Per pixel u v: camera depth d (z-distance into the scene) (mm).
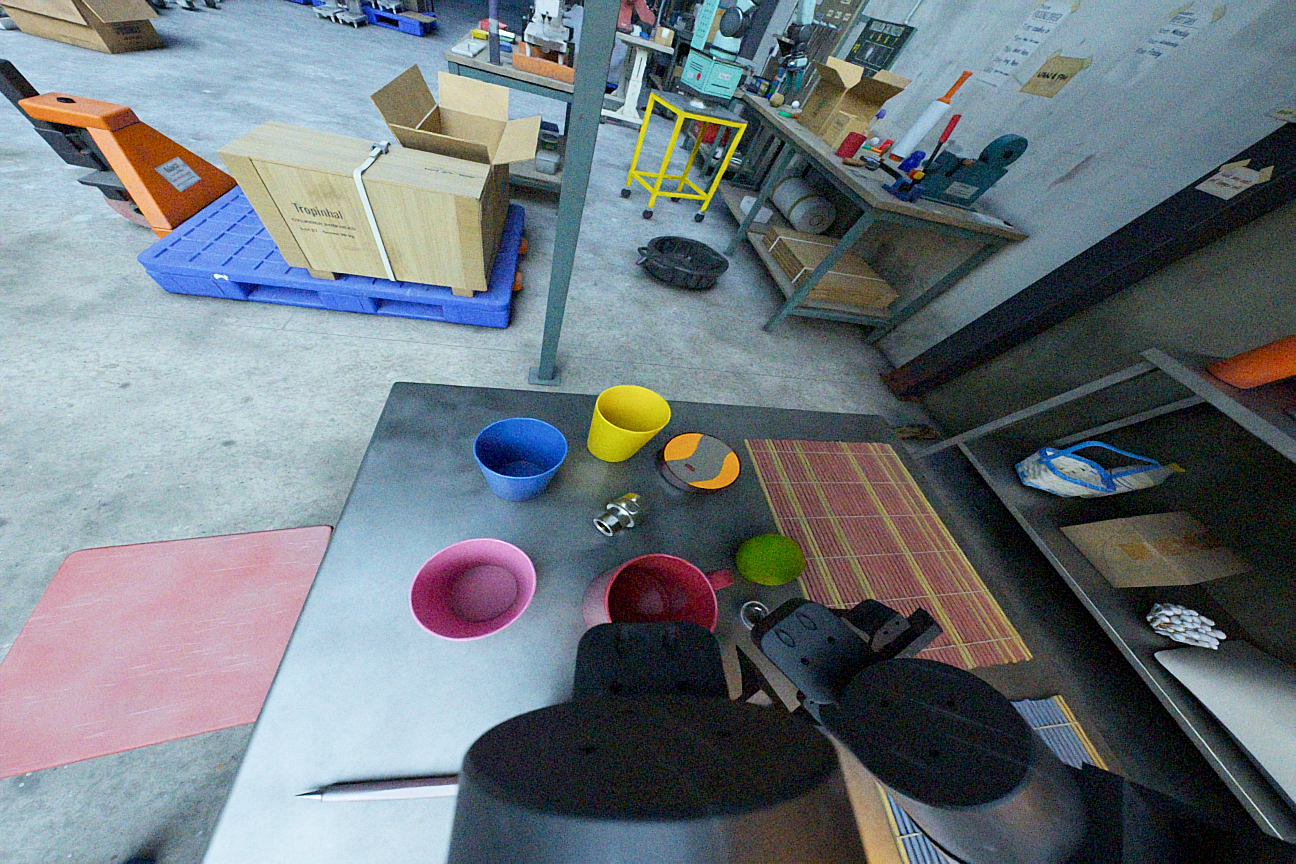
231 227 1375
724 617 352
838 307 1958
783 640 206
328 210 1087
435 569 261
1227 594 1047
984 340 1532
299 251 1196
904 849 273
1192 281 1149
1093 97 1397
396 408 416
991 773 122
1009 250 1605
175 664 440
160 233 1328
